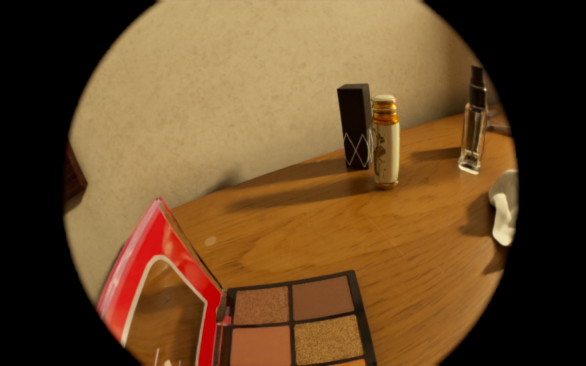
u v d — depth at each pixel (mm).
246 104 208
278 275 125
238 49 178
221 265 139
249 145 230
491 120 221
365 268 115
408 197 152
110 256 238
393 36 206
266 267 131
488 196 126
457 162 171
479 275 84
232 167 236
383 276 108
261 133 227
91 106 150
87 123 156
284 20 174
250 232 160
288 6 166
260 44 181
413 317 83
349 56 209
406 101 256
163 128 193
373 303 97
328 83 219
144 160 200
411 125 277
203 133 209
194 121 200
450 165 170
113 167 190
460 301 79
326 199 173
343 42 199
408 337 76
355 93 159
